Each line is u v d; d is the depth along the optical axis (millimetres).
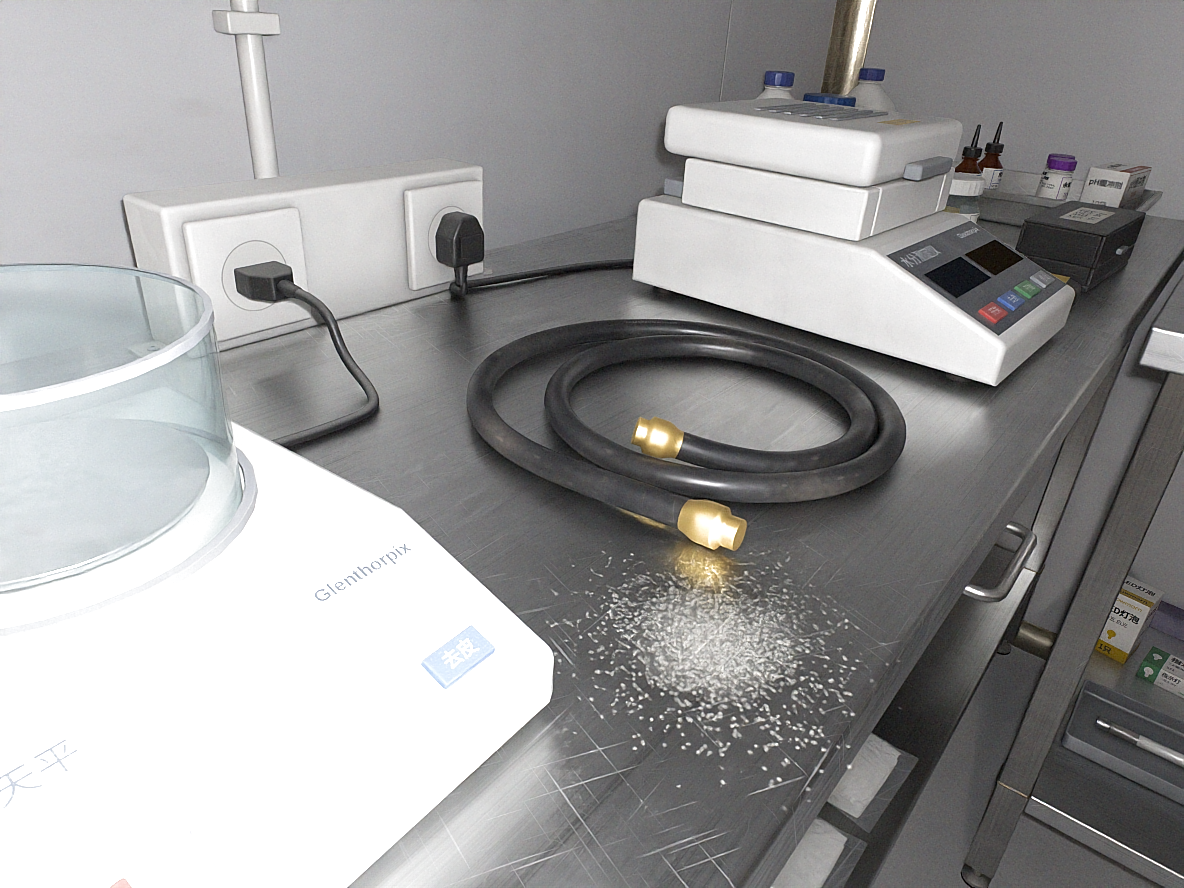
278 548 293
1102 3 1223
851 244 632
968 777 1318
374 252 667
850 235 633
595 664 333
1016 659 1572
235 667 251
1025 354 641
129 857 206
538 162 961
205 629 258
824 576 394
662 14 1050
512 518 423
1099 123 1273
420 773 249
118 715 230
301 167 728
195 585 273
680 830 268
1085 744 1100
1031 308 647
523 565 388
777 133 644
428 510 425
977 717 1433
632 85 1050
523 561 391
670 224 728
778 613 368
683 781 285
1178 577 1419
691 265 728
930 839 1213
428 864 252
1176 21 1179
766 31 1258
